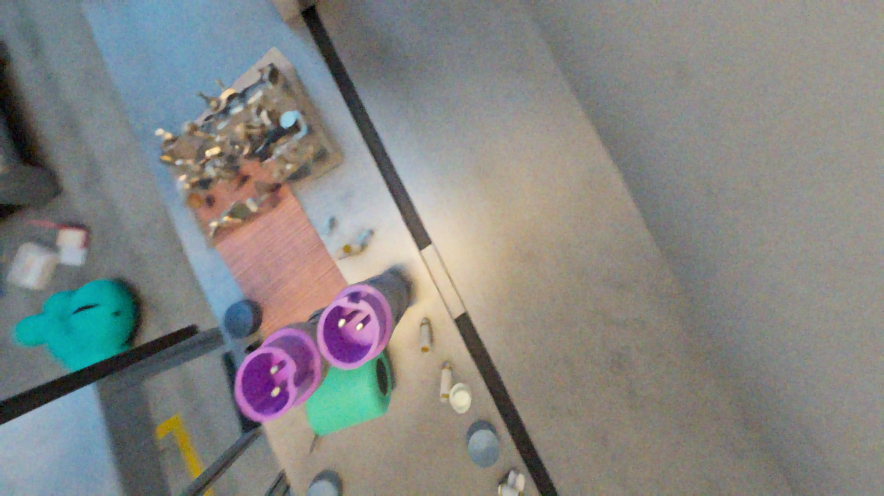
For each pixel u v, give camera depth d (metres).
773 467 0.319
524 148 0.343
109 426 0.322
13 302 1.117
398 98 0.347
